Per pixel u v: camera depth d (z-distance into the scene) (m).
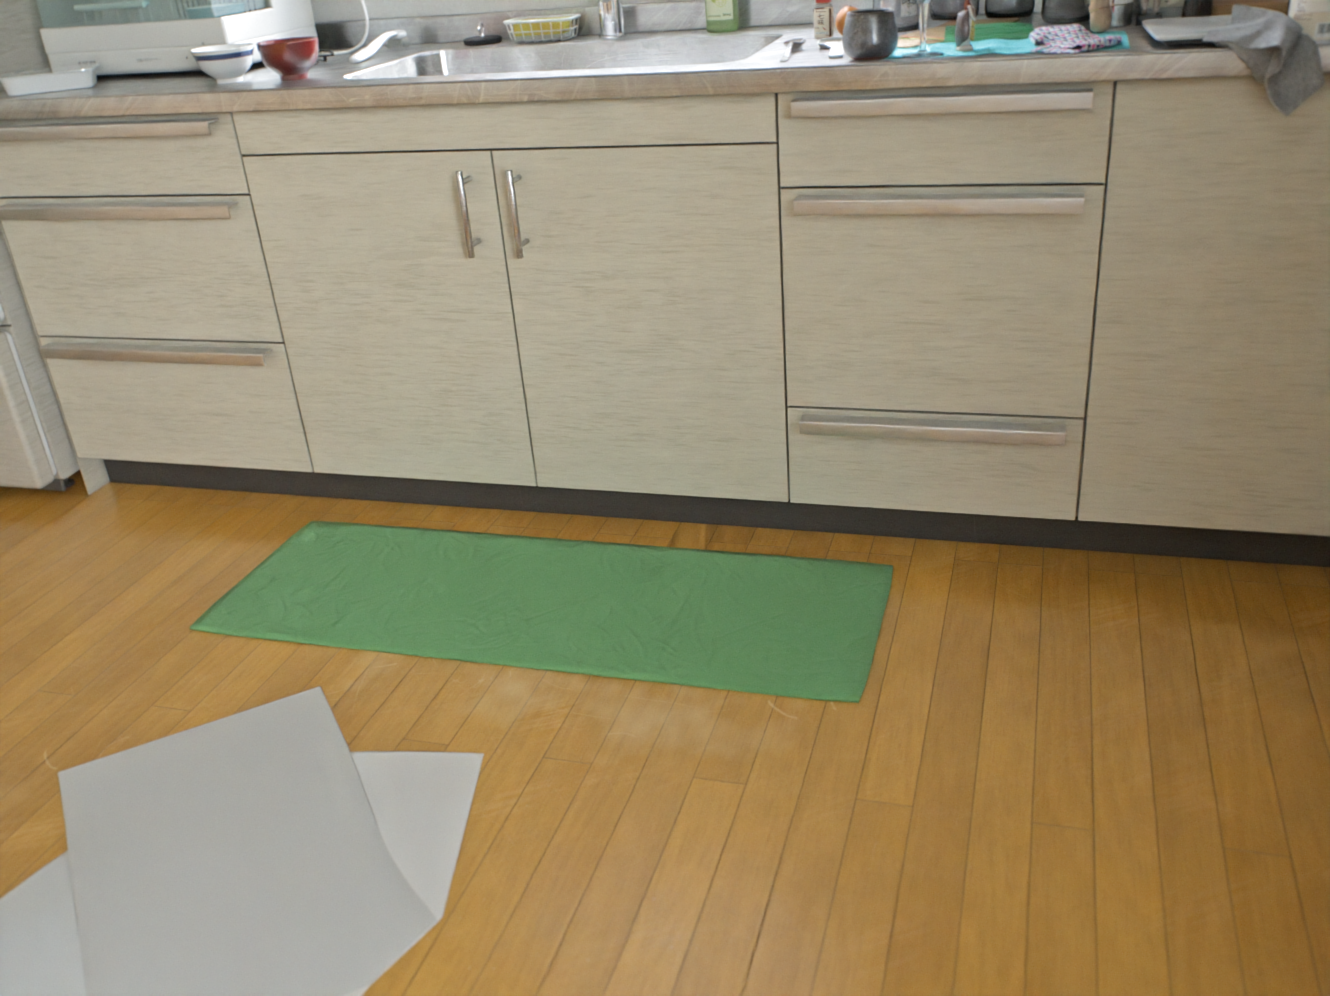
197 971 1.444
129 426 2.603
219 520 2.561
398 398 2.370
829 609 2.054
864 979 1.368
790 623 2.025
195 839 1.654
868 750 1.725
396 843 1.622
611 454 2.290
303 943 1.471
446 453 2.398
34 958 1.484
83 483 2.792
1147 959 1.362
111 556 2.450
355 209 2.207
